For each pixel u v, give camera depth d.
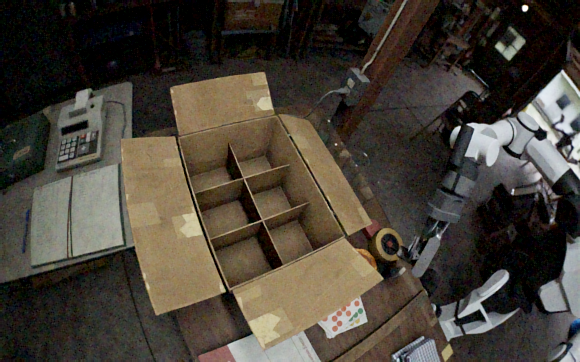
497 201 2.374
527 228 1.693
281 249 0.664
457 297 1.548
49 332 0.677
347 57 2.840
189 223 0.427
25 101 1.166
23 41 0.777
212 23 1.698
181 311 0.506
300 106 0.989
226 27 1.767
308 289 0.410
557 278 0.350
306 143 0.645
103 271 1.013
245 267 0.611
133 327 0.930
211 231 0.633
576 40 1.583
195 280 0.371
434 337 0.631
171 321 1.023
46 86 1.251
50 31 0.920
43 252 0.410
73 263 0.451
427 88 3.202
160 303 0.313
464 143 0.431
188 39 2.006
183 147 0.564
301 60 2.513
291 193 0.706
